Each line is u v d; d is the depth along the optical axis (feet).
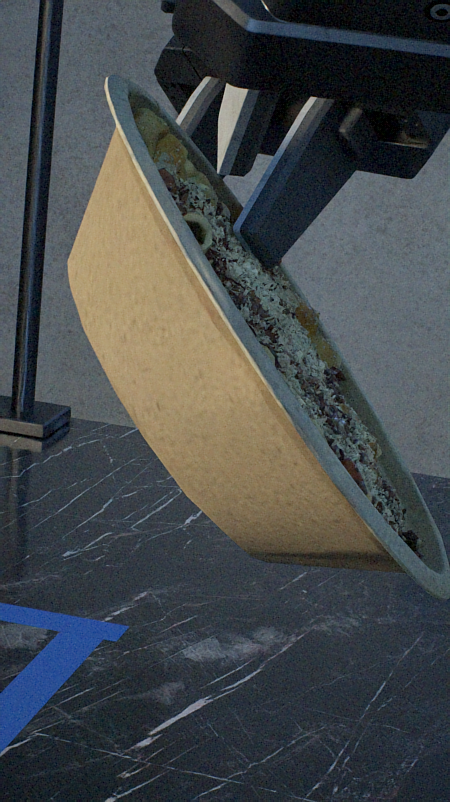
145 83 8.252
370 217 8.112
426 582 1.895
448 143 7.947
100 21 8.244
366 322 8.220
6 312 8.673
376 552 1.895
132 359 1.865
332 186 2.207
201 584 3.877
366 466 2.019
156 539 4.118
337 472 1.762
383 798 3.006
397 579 4.008
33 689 3.296
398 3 1.438
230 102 1.684
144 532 4.156
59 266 8.552
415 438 8.275
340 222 8.153
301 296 2.347
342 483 1.765
